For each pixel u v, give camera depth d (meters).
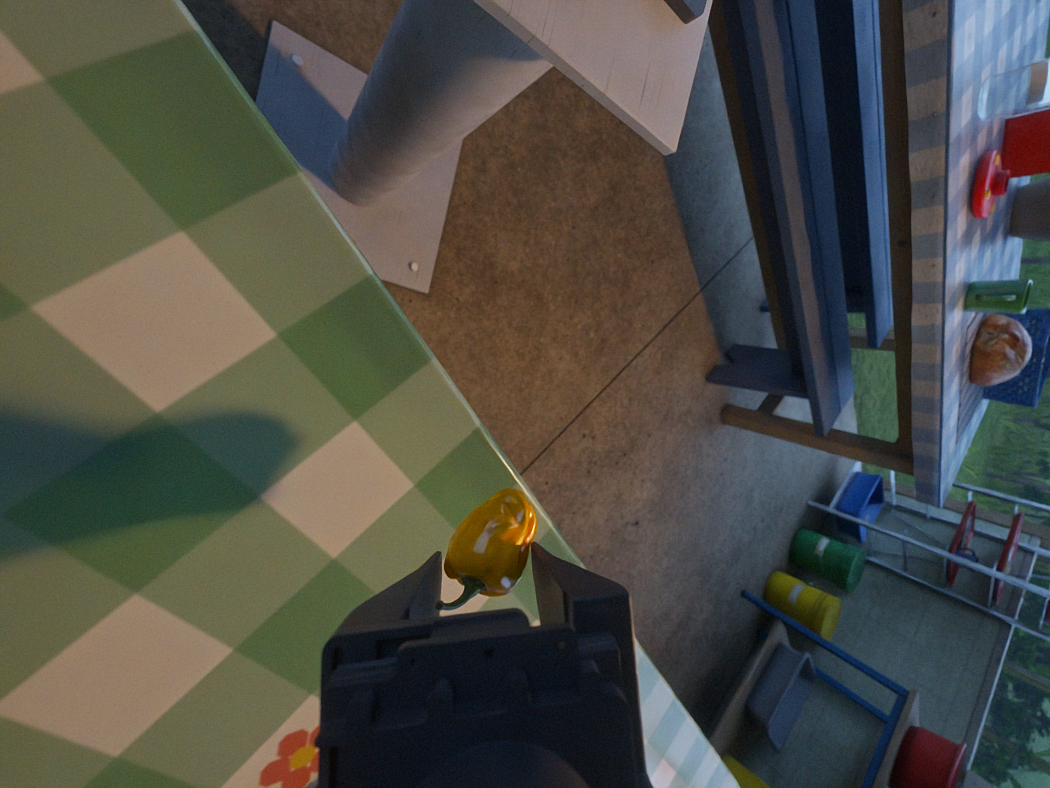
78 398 0.169
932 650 2.118
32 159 0.152
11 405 0.159
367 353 0.231
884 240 1.470
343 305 0.220
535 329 1.198
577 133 1.172
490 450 0.288
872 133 1.271
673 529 1.780
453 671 0.107
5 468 0.161
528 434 1.245
